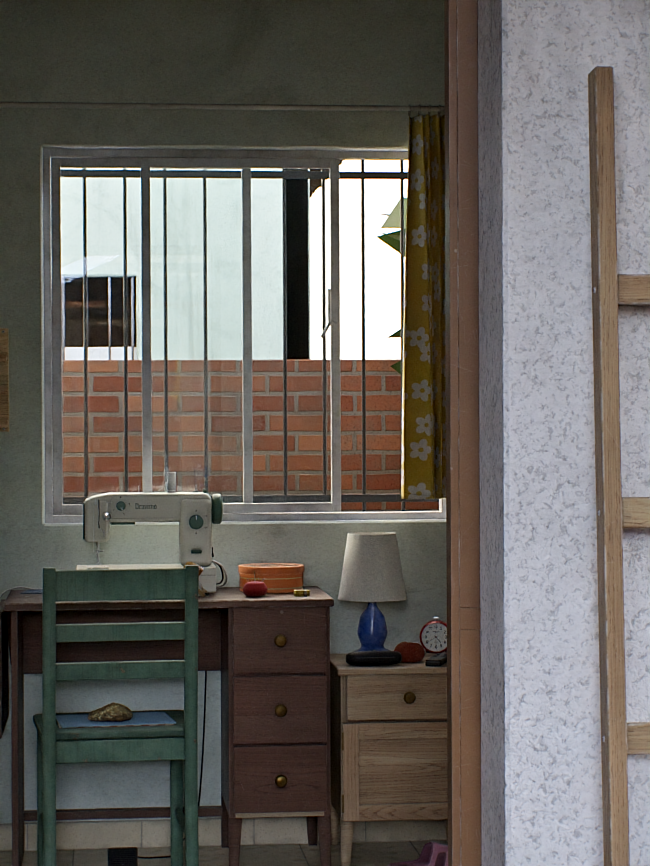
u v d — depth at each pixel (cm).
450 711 306.6
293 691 597.6
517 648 287.3
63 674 556.7
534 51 286.9
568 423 287.7
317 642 598.1
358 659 609.0
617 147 288.1
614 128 283.0
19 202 633.8
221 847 638.3
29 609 589.2
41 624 631.3
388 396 937.4
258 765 596.8
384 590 622.9
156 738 563.8
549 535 287.6
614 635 278.7
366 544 624.5
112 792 637.9
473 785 306.1
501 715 290.3
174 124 638.2
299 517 647.8
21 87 633.6
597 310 282.4
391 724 607.7
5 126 633.3
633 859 289.1
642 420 288.7
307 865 612.3
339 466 649.4
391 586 624.2
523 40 286.7
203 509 612.7
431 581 646.9
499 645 291.4
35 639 631.1
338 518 649.0
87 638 556.4
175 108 630.8
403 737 608.0
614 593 279.0
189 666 561.2
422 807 608.7
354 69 643.3
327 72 642.6
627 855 277.0
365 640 628.7
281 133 641.3
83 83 635.4
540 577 287.5
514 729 287.3
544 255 287.2
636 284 283.0
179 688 639.6
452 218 305.2
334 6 642.6
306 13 641.8
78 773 636.9
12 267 633.8
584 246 287.8
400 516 650.8
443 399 642.4
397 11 644.5
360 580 623.5
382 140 644.4
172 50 637.9
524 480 287.2
